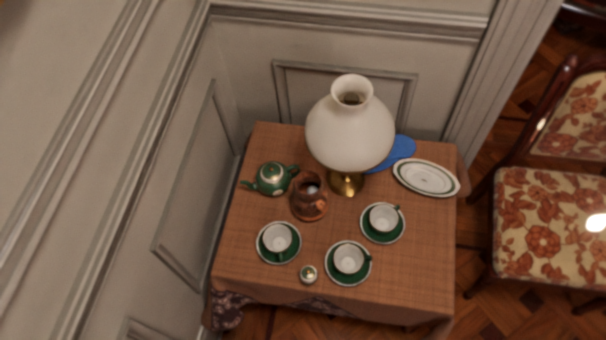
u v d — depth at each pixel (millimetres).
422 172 1473
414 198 1433
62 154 738
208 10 1252
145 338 1149
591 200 1525
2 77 610
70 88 748
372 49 1314
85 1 757
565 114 1357
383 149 1152
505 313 1802
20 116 650
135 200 997
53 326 787
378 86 1453
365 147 1122
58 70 715
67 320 800
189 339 1508
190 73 1226
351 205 1429
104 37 822
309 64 1404
